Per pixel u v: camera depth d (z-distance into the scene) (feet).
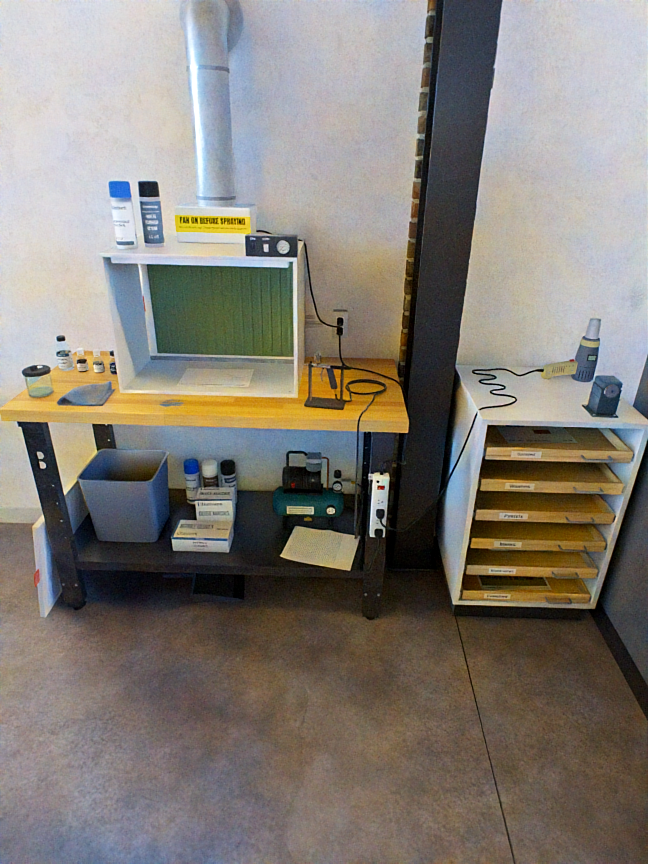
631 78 6.108
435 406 7.043
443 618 7.308
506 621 7.284
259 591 7.686
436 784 5.384
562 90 6.174
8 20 6.011
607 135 6.358
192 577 7.682
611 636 6.857
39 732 5.778
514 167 6.527
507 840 4.957
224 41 5.697
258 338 7.114
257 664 6.596
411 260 6.881
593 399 6.117
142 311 6.888
